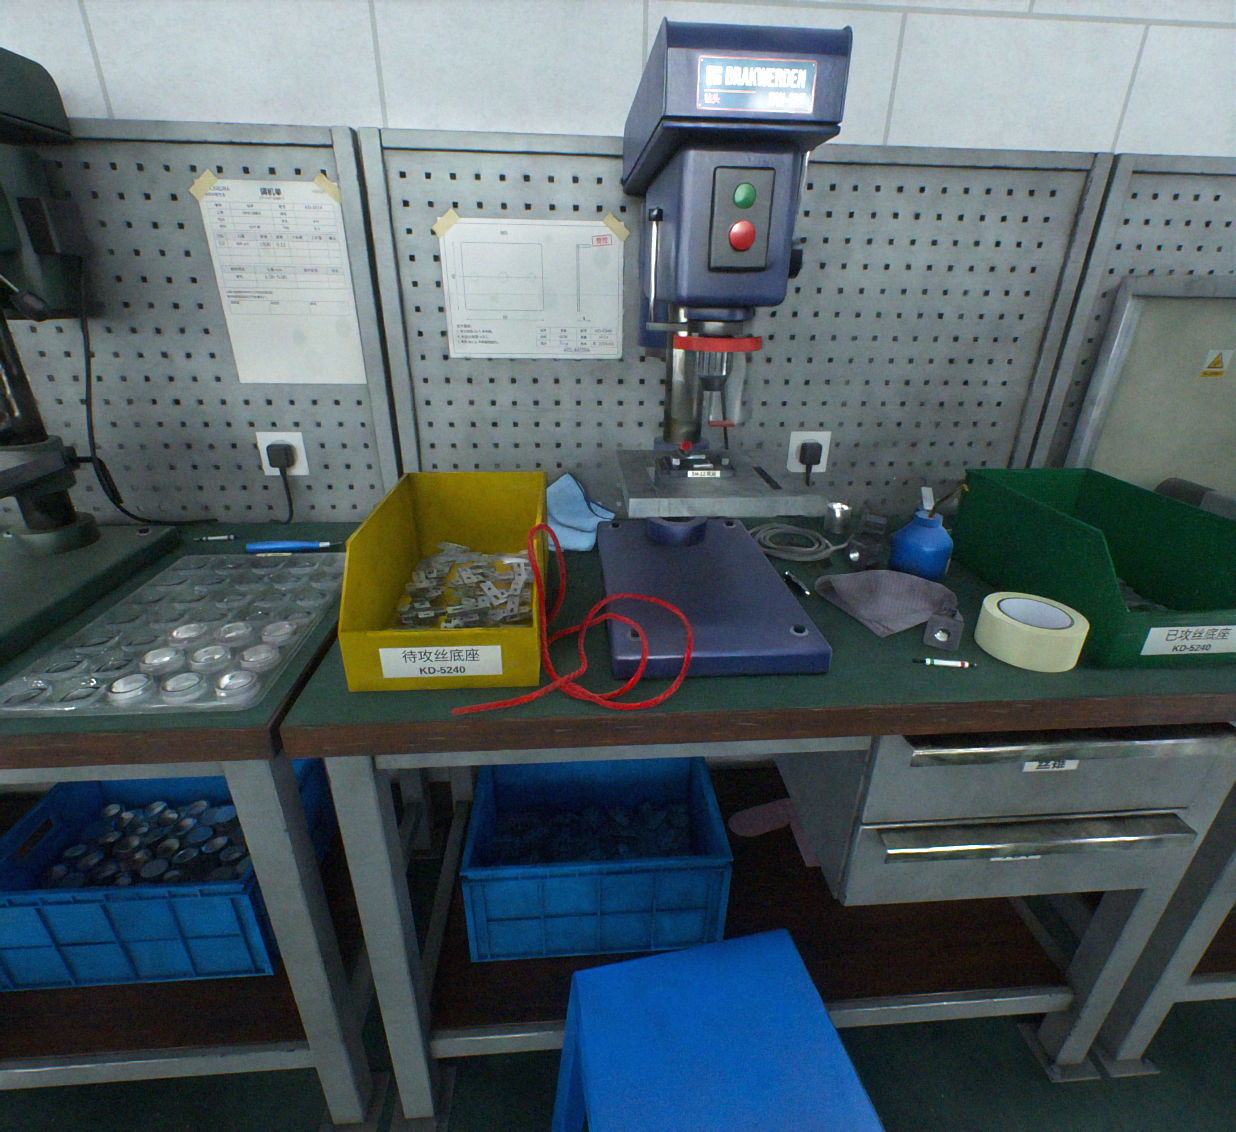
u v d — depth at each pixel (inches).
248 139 36.17
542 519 33.30
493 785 50.05
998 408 46.19
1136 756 28.47
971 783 30.26
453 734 25.91
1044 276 42.61
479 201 38.49
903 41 37.78
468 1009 38.71
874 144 39.88
